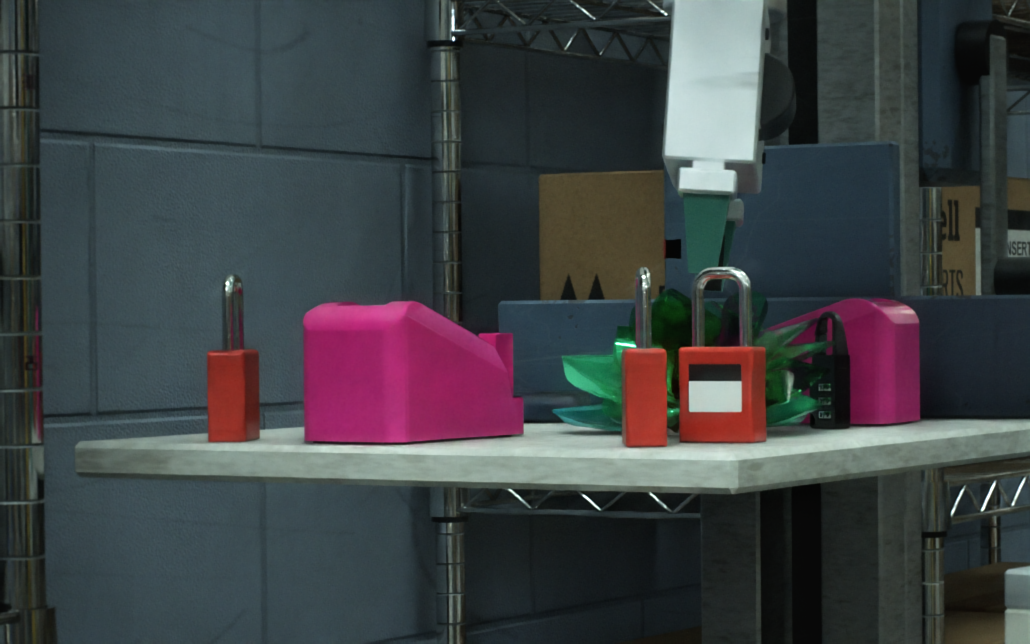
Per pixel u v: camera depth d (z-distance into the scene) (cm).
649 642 257.4
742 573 174.9
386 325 137.8
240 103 225.7
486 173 257.0
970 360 164.4
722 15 143.4
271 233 229.3
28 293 130.9
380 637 242.7
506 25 259.8
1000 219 177.7
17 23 130.5
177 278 219.0
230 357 142.2
